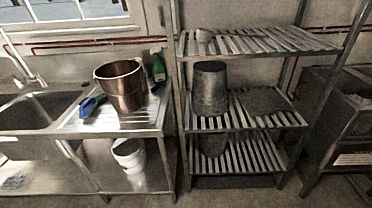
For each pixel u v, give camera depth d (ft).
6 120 3.882
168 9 2.268
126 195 5.077
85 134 3.096
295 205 4.615
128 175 4.846
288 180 5.189
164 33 4.098
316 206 4.569
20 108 4.200
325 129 3.736
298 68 4.602
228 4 3.734
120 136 3.120
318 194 4.813
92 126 3.223
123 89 3.087
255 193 4.931
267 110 3.728
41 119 4.727
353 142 3.391
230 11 3.814
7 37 4.014
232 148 5.065
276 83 4.874
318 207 4.547
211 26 4.002
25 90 4.506
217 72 3.333
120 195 5.086
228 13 3.838
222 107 3.803
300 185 5.046
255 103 4.017
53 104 4.614
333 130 3.515
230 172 4.464
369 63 4.332
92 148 5.725
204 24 3.977
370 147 3.510
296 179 5.200
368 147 3.511
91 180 4.188
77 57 4.375
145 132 3.055
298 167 4.983
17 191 4.624
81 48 4.311
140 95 3.482
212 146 4.478
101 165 5.161
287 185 5.067
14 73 4.645
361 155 3.658
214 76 3.360
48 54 4.373
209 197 4.912
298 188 4.978
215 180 5.309
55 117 4.861
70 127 3.233
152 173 4.862
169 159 5.221
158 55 4.343
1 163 5.482
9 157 3.742
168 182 4.186
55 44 4.253
